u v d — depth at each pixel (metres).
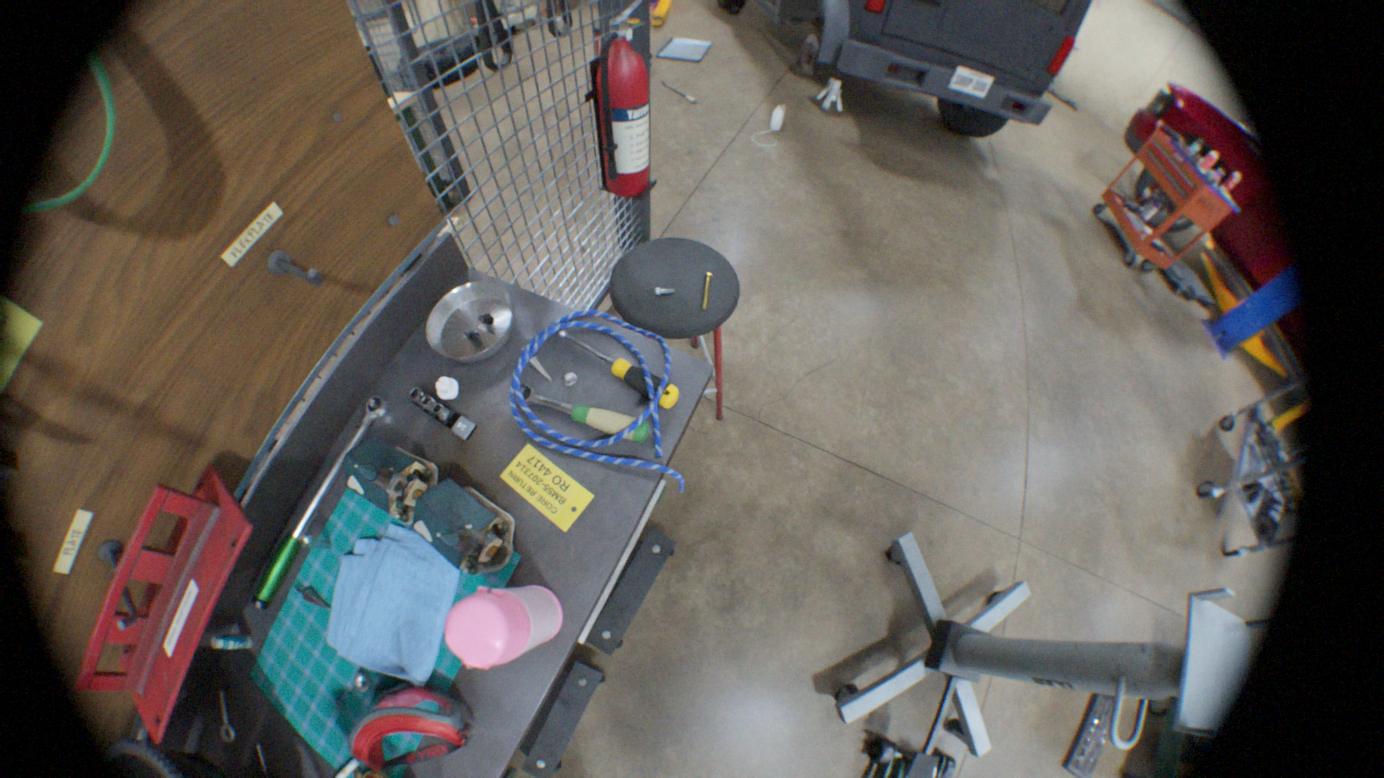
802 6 2.266
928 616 1.018
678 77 2.753
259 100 0.248
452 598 0.440
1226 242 1.660
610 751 0.991
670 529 1.307
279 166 0.306
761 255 1.836
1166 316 1.827
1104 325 1.736
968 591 1.168
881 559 1.243
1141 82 2.889
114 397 0.212
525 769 0.880
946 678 0.946
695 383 0.587
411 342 0.622
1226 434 1.373
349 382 0.534
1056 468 1.356
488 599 0.297
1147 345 1.686
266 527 0.446
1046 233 2.086
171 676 0.212
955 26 1.466
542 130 2.371
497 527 0.477
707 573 1.243
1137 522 1.205
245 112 0.242
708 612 1.188
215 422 0.338
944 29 1.500
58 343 0.147
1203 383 1.561
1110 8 2.442
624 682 1.092
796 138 2.342
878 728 0.988
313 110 0.308
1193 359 1.654
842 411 1.488
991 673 0.734
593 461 0.537
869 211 2.021
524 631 0.310
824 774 0.933
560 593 0.462
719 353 1.120
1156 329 1.757
